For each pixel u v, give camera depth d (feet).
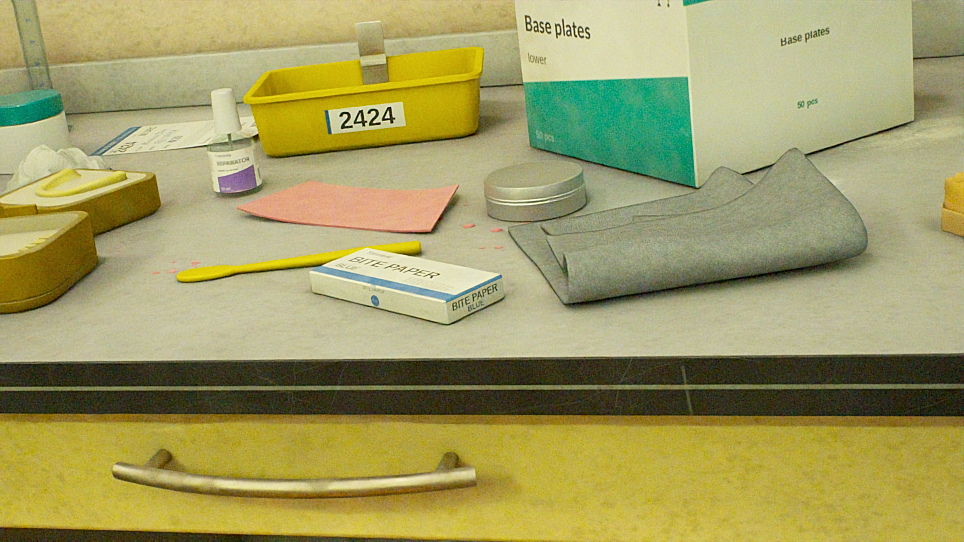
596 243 2.648
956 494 2.217
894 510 2.253
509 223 2.966
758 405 2.185
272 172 3.636
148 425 2.580
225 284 2.811
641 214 2.834
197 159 3.880
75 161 3.769
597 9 3.154
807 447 2.257
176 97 4.610
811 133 3.160
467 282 2.502
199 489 2.443
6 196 3.362
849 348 2.147
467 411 2.322
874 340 2.164
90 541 4.002
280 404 2.413
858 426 2.223
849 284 2.398
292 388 2.396
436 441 2.432
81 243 2.955
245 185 3.431
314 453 2.505
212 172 3.443
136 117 4.550
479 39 4.280
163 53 4.640
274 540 4.891
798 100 3.119
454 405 2.325
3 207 3.271
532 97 3.469
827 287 2.397
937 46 3.941
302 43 4.501
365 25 3.989
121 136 4.285
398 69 4.038
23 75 4.733
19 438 2.667
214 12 4.546
